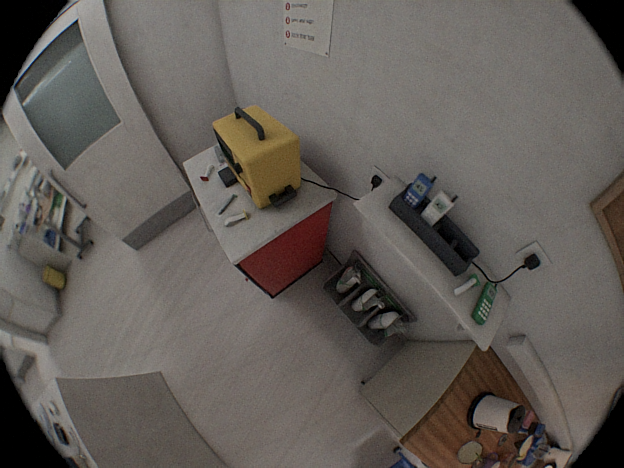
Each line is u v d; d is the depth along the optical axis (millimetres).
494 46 179
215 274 1581
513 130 261
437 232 523
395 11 269
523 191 306
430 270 482
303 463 882
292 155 635
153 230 1608
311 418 1096
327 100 672
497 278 476
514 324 461
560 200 226
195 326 1352
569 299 248
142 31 486
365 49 412
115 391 551
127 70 620
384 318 1104
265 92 982
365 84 502
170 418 799
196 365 1201
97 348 1022
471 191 437
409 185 526
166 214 1619
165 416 774
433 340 1020
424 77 355
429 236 487
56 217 1259
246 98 1235
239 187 805
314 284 1608
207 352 1267
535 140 227
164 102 1006
